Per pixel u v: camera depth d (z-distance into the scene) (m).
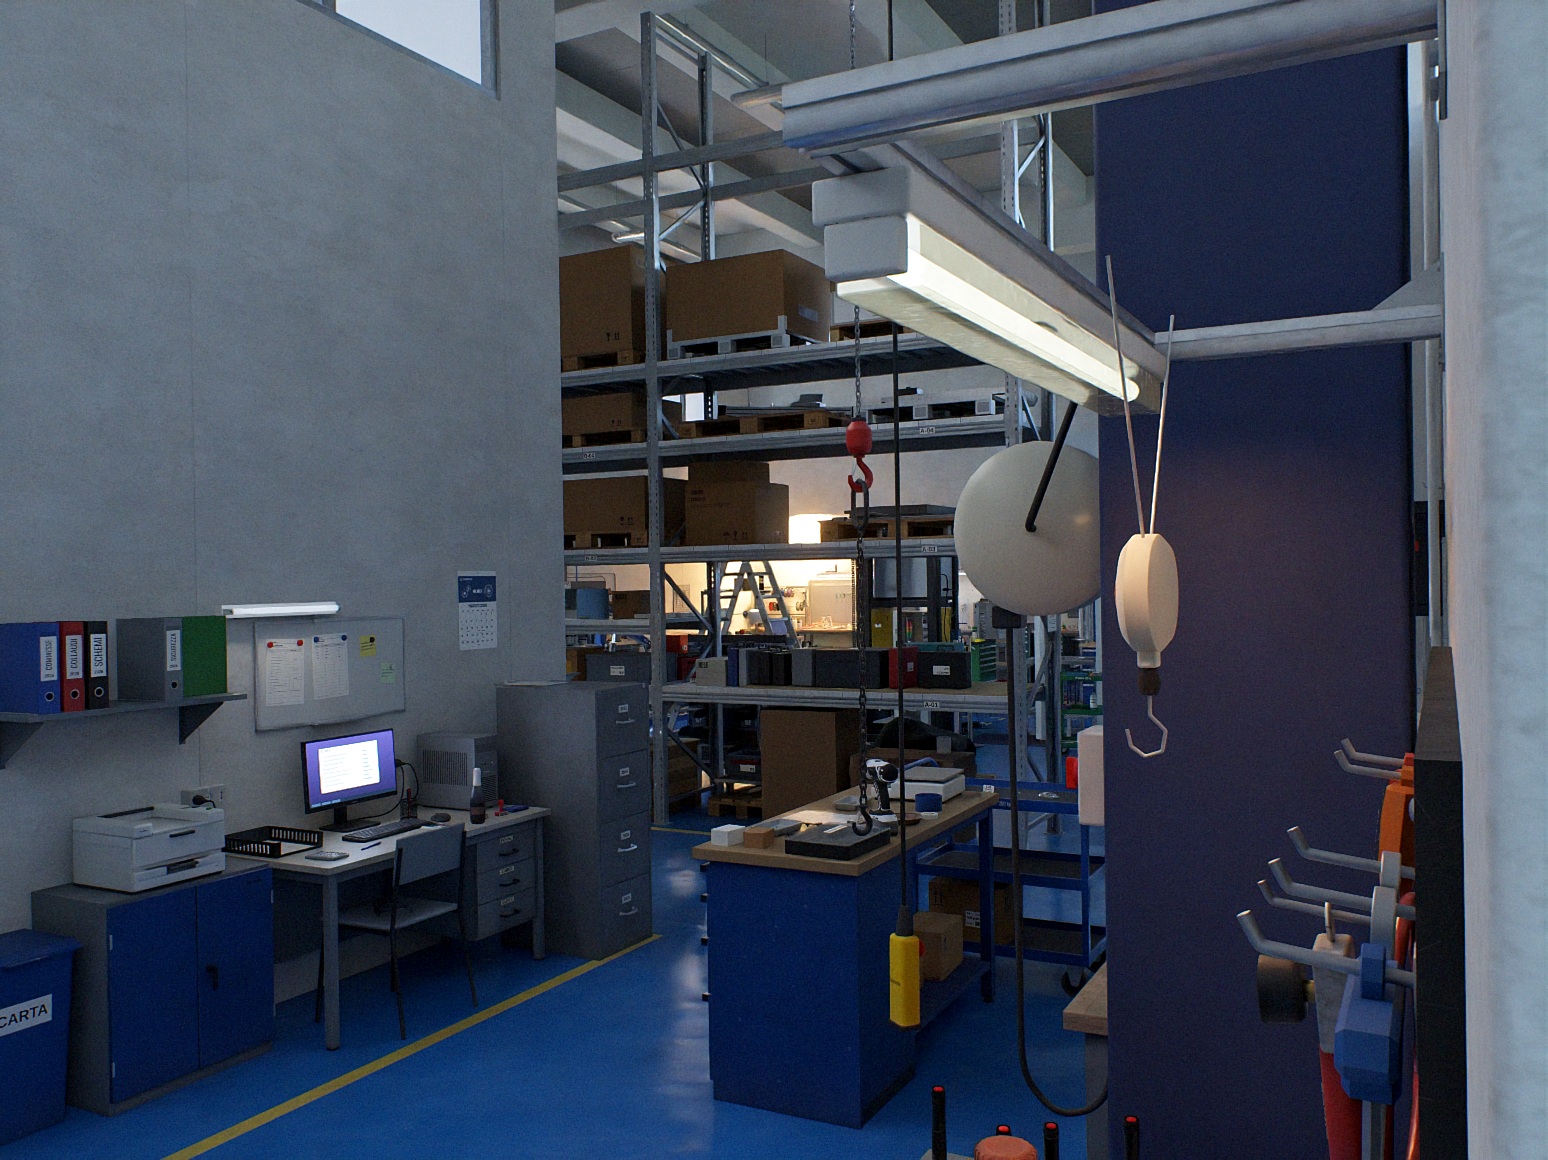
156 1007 4.563
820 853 4.280
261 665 5.533
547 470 7.334
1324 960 0.475
